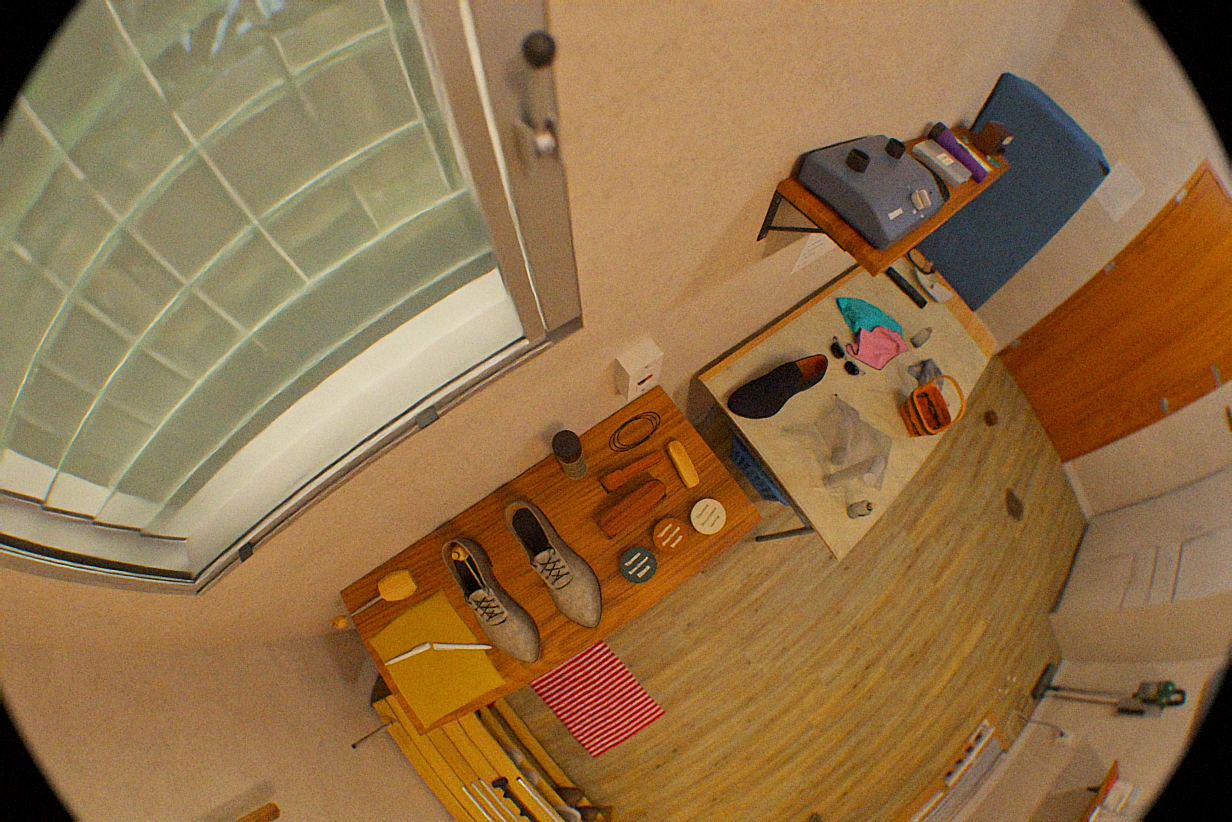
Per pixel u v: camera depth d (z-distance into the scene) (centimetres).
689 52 24.2
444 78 17.9
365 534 62.3
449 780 84.9
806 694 130.1
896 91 41.5
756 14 22.2
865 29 27.0
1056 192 57.6
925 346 105.2
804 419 96.9
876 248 44.6
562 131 26.1
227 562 39.6
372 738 83.1
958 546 148.0
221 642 54.3
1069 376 136.3
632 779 119.5
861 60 32.2
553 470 87.4
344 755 67.9
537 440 77.3
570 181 31.2
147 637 31.9
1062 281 118.7
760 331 114.1
